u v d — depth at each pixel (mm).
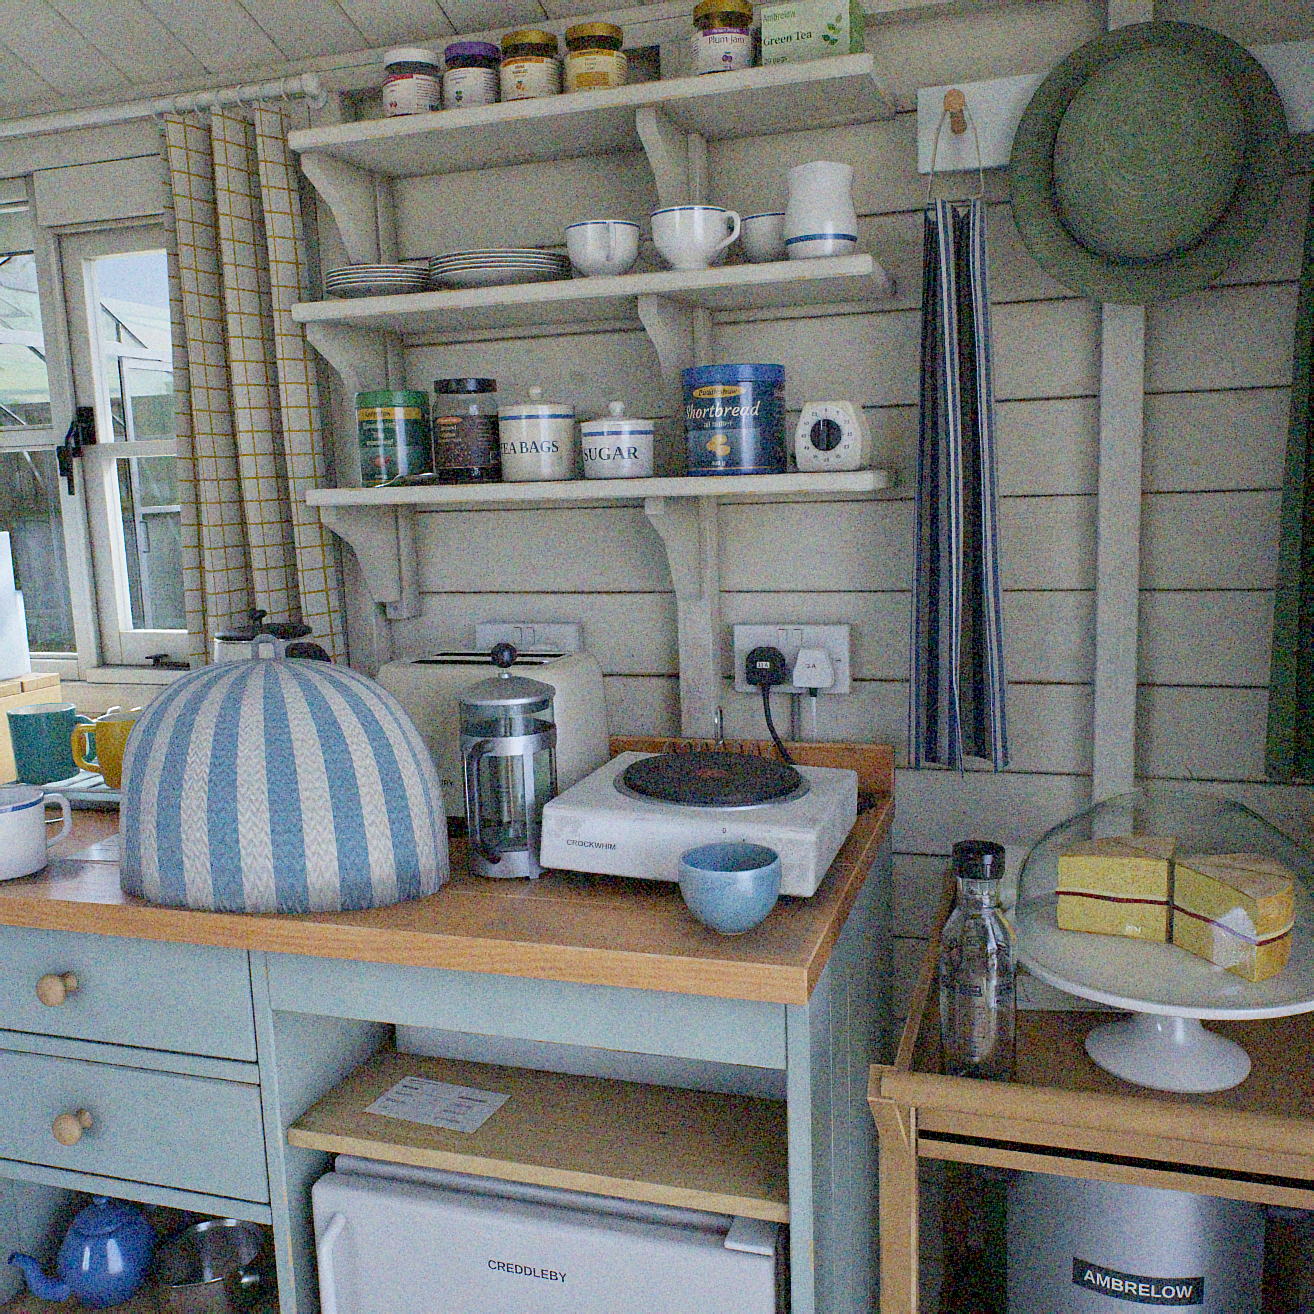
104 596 1884
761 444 1379
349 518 1568
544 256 1421
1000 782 1525
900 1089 873
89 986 1267
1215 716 1438
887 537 1522
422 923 1129
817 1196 1080
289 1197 1236
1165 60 1209
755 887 1039
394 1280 1217
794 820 1155
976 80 1412
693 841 1157
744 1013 1047
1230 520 1401
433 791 1223
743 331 1537
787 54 1335
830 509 1538
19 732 1593
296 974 1184
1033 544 1470
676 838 1162
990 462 1364
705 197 1511
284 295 1582
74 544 1872
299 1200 1253
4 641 1730
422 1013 1147
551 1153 1166
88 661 1898
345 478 1690
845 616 1553
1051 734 1498
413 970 1143
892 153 1452
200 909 1188
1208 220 1232
